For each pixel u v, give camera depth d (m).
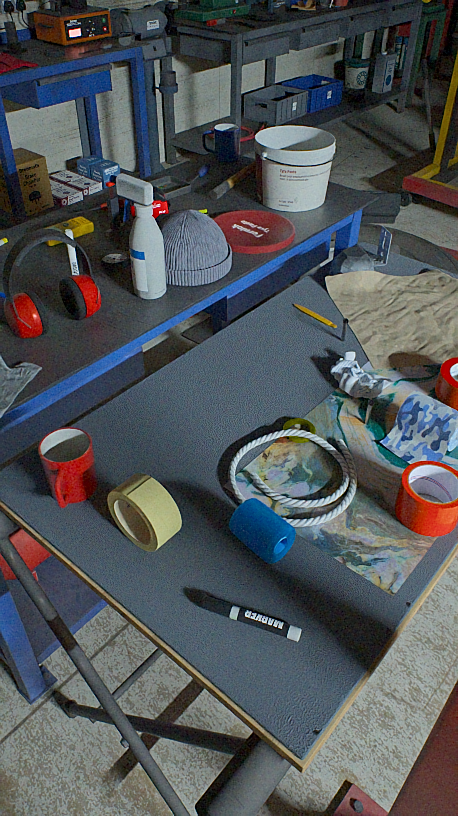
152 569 0.903
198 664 0.795
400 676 1.631
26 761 1.468
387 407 1.181
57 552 0.931
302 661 0.799
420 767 0.795
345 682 0.779
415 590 0.880
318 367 1.276
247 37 3.683
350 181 4.262
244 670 0.790
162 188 1.787
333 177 4.315
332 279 1.519
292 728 0.737
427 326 1.393
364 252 1.526
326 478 1.041
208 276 1.362
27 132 3.609
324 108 4.950
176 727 1.017
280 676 0.784
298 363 1.286
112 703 1.117
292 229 1.558
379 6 4.564
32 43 3.290
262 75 4.923
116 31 3.518
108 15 3.310
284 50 3.981
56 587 1.641
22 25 3.323
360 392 1.199
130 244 1.259
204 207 1.695
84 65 3.118
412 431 1.095
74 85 3.123
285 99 4.527
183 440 1.109
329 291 1.504
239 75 3.769
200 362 1.286
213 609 0.840
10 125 3.512
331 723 0.747
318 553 0.927
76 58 3.036
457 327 1.391
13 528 1.029
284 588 0.881
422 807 0.844
